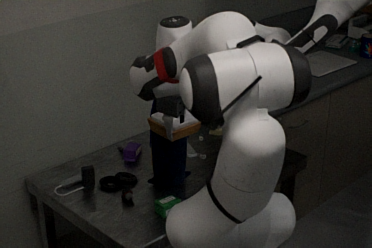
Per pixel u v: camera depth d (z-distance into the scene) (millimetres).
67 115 2010
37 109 1920
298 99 1009
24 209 2003
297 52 1006
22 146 1923
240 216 1094
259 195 1046
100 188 1881
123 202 1809
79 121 2053
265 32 1822
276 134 984
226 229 1122
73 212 1767
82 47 1968
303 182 2672
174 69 1185
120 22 2044
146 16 2115
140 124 2256
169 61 1184
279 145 983
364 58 2859
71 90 1991
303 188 2688
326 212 1854
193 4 2254
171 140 1622
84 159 2049
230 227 1117
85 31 1956
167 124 1573
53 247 2014
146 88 1324
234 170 1010
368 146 3023
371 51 2838
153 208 1780
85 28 1952
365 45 2837
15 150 1908
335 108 2671
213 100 964
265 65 976
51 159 2019
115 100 2136
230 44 1033
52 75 1920
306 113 2514
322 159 2728
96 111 2091
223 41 1039
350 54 2910
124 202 1809
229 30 1039
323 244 1706
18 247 2032
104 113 2119
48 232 1979
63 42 1911
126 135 2224
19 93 1855
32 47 1837
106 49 2039
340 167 2876
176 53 1178
